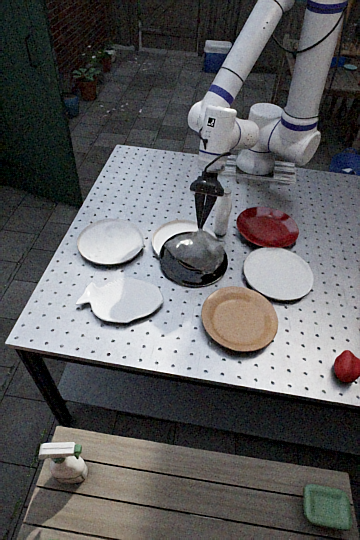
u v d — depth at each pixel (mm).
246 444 1684
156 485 907
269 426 1514
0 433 1672
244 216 1548
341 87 2826
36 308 1203
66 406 1772
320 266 1392
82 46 4417
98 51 4683
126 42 5450
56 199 2850
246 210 1566
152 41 5405
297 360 1110
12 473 1562
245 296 1250
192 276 1294
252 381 1058
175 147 3537
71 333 1144
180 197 1657
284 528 856
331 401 1027
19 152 2639
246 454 1654
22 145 2576
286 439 1480
